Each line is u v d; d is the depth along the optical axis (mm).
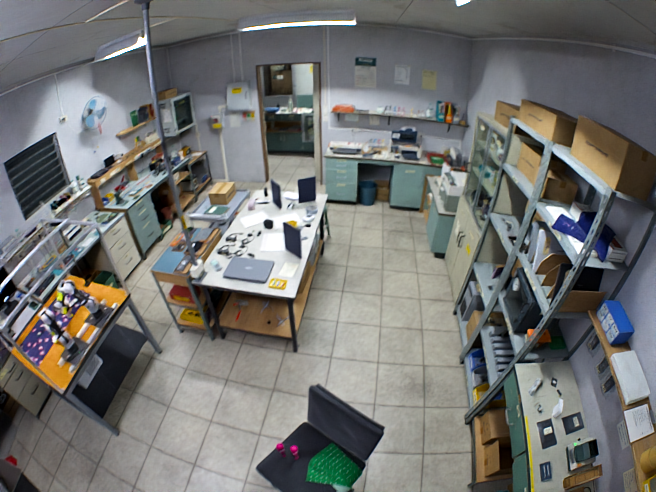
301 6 2154
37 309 1813
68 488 1210
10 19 415
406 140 4079
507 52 2167
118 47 1921
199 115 4627
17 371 1490
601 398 886
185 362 2403
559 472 777
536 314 1373
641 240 794
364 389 2207
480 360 2112
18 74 1302
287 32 3599
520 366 1335
